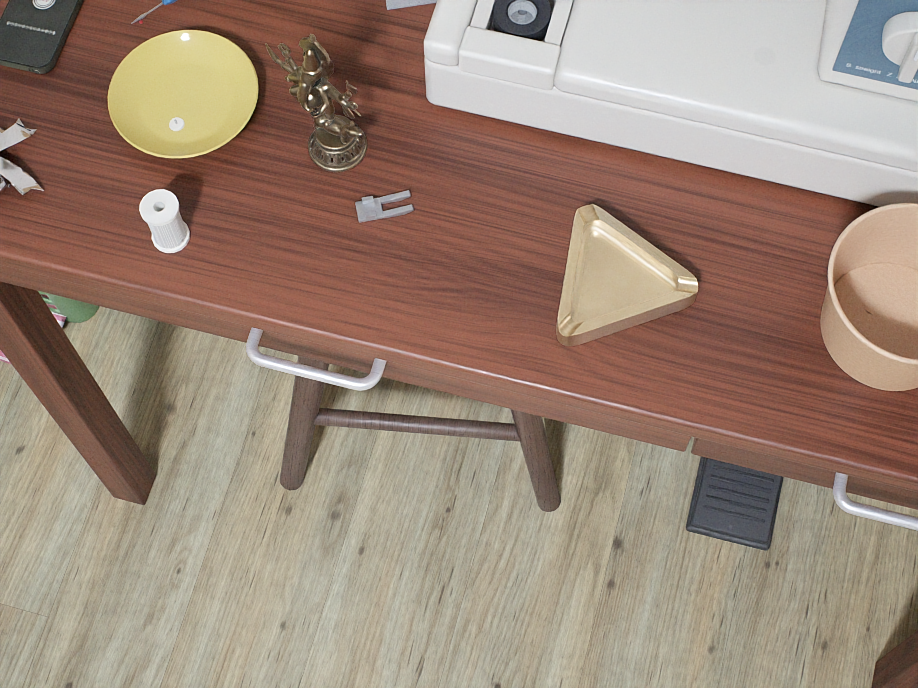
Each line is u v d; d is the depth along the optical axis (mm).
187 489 1746
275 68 1089
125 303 1140
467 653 1666
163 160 1060
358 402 1787
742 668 1656
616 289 1007
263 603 1691
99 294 1137
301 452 1661
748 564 1703
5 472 1756
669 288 1007
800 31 997
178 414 1783
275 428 1775
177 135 1062
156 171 1056
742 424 976
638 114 1003
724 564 1704
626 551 1711
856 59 943
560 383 989
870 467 964
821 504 1731
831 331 969
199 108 1071
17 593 1698
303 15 1108
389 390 1793
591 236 1024
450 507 1734
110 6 1113
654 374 991
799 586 1693
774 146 993
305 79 977
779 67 985
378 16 1107
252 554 1714
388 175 1053
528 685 1651
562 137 1064
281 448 1765
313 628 1679
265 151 1062
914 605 1682
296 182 1051
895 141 962
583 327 983
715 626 1675
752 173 1031
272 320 1010
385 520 1729
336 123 1029
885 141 963
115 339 1823
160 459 1761
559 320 985
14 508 1738
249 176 1054
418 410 1782
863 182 1004
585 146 1061
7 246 1034
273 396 1791
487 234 1033
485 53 992
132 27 1105
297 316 1010
